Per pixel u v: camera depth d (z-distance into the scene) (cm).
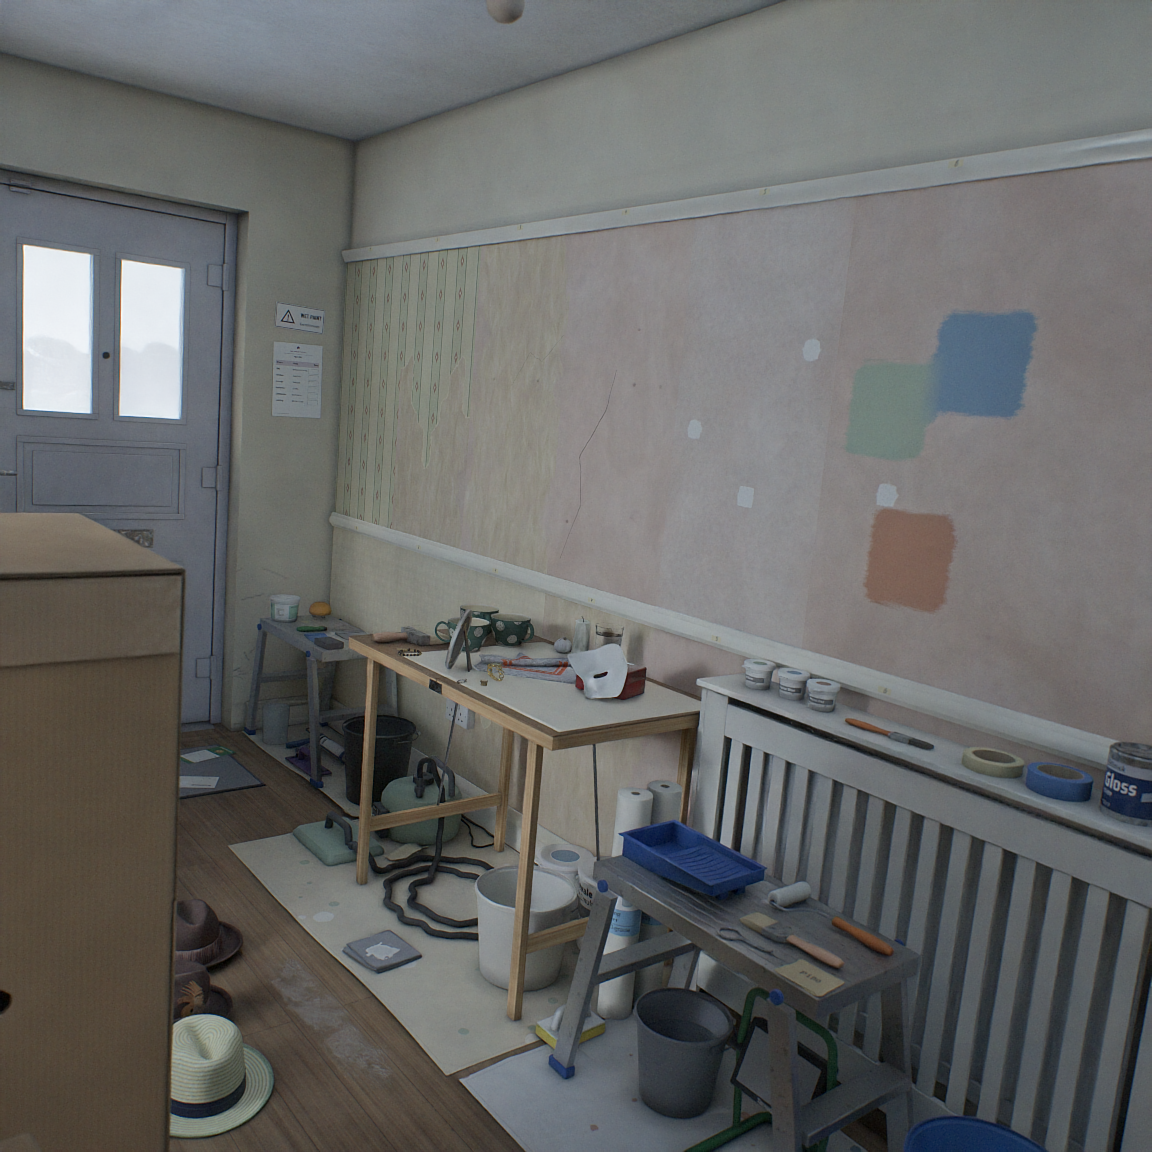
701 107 271.3
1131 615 189.0
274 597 420.4
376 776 363.9
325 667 457.4
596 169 305.3
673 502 282.1
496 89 337.6
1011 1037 200.7
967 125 212.8
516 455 339.4
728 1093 227.3
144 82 365.3
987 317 209.2
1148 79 185.3
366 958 266.5
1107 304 190.8
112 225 386.3
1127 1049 184.1
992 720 208.6
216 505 428.4
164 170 382.1
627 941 247.3
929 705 219.7
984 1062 205.3
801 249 245.5
